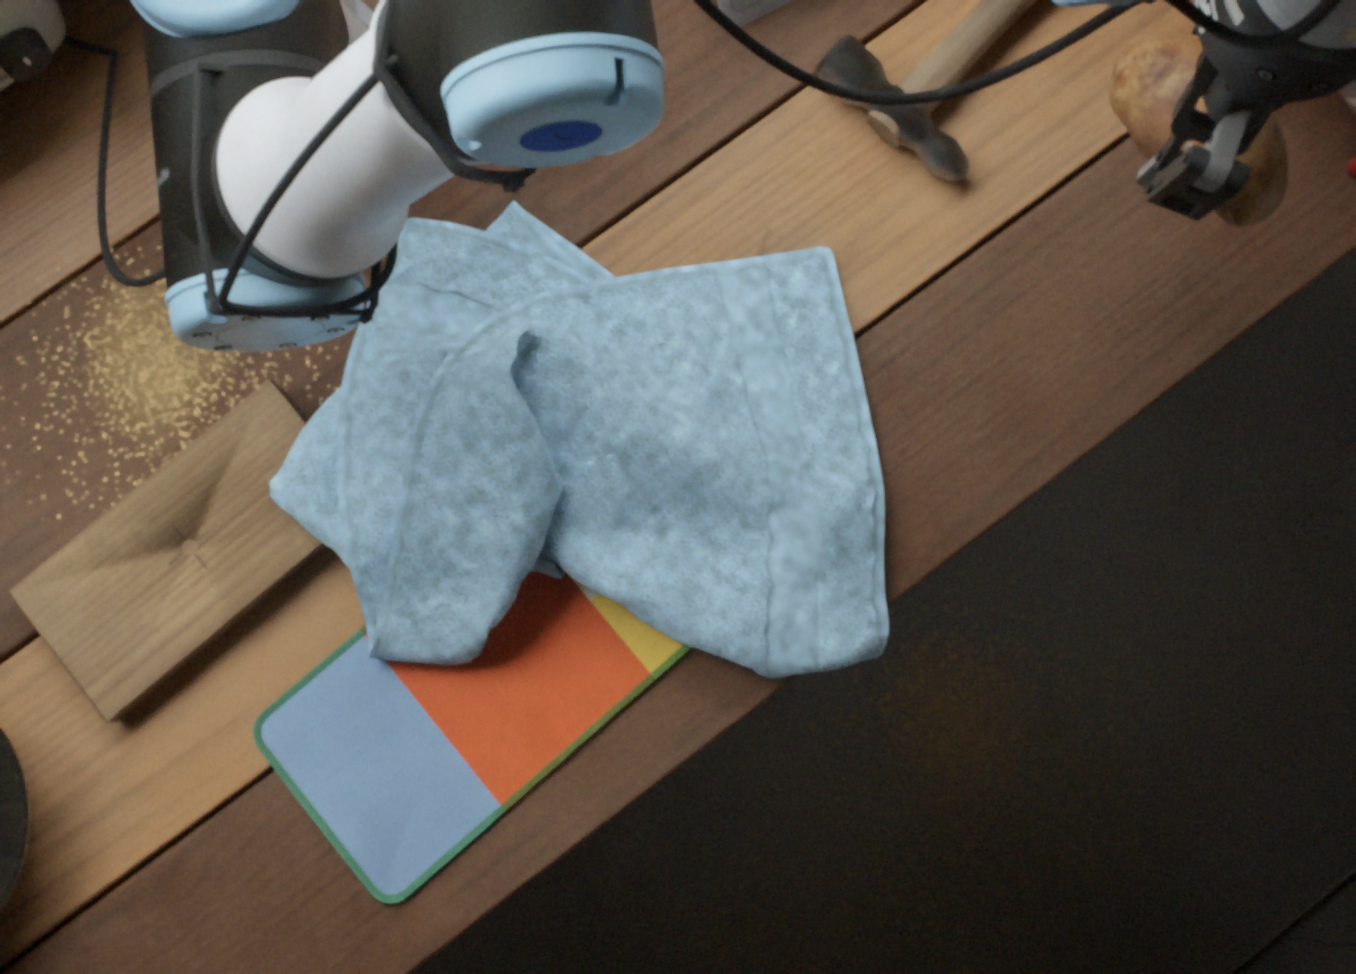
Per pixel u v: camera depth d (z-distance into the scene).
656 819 1.663
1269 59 0.582
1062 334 0.864
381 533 0.792
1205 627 1.698
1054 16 0.899
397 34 0.536
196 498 0.831
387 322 0.855
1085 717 1.680
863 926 1.641
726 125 0.888
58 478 0.852
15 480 0.852
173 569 0.824
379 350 0.844
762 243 0.875
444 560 0.795
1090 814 1.660
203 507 0.830
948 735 1.677
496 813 0.814
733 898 1.647
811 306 0.862
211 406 0.859
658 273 0.862
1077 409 0.855
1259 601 1.702
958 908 1.642
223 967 0.803
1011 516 1.722
